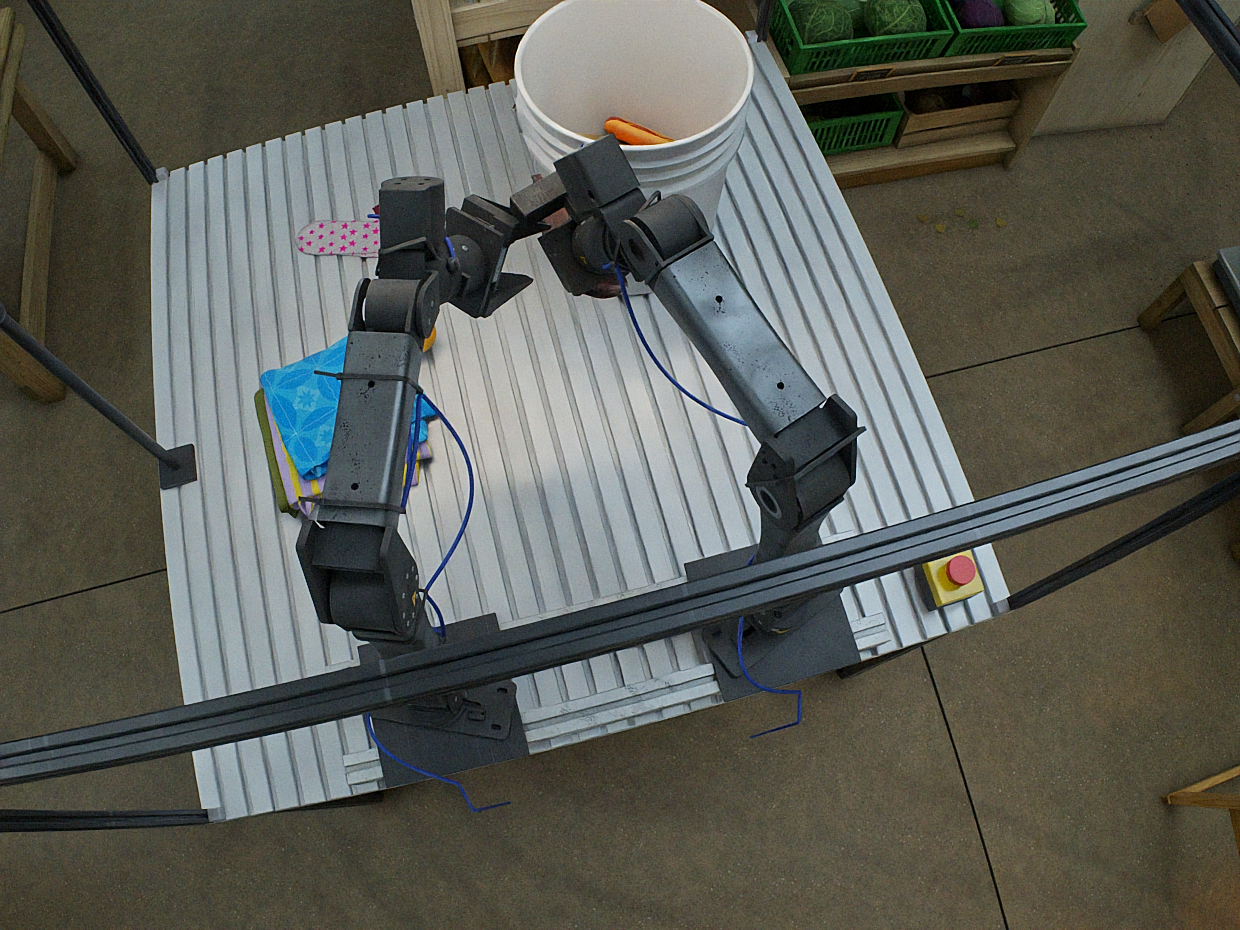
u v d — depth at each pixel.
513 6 1.485
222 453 1.264
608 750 1.916
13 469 2.145
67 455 2.158
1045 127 2.475
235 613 1.170
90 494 2.120
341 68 2.603
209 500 1.226
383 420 0.715
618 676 1.155
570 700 1.095
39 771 0.363
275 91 2.577
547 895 1.808
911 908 1.785
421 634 0.828
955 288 2.313
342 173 1.423
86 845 1.817
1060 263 2.348
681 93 1.234
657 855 1.837
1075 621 2.000
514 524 1.214
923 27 1.848
